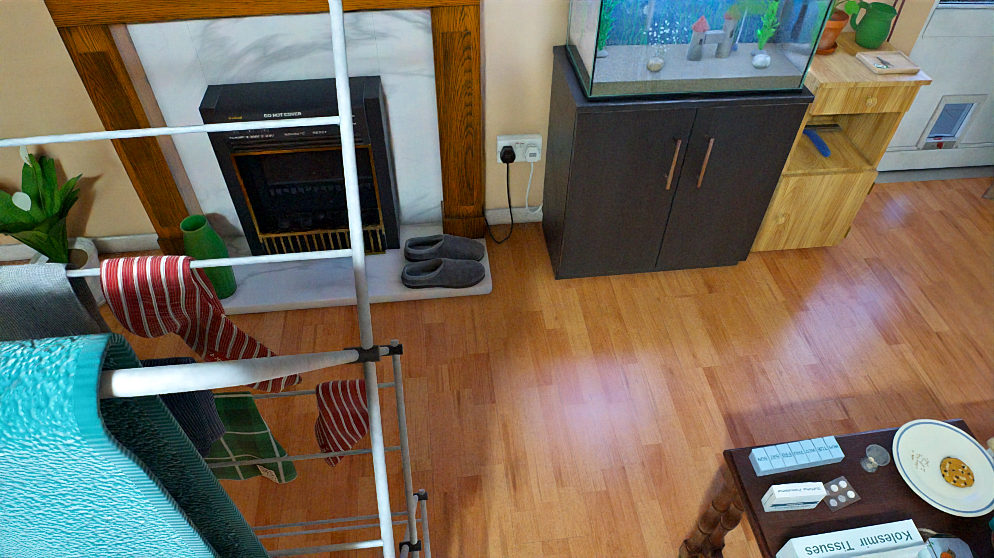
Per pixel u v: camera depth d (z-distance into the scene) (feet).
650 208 6.236
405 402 5.862
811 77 5.670
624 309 6.729
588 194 6.000
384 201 6.598
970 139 8.411
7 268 1.535
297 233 6.665
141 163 5.970
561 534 5.024
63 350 0.667
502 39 5.991
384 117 6.185
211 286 1.729
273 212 6.971
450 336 6.422
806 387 6.065
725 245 6.772
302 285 6.694
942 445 3.775
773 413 5.854
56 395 0.643
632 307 6.751
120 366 0.740
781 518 3.462
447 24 5.415
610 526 5.077
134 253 7.165
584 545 4.965
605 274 7.054
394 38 5.770
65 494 0.749
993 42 7.315
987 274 7.227
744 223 6.564
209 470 0.939
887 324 6.652
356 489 5.251
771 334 6.526
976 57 7.444
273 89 5.805
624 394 5.975
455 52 5.598
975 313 6.788
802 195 6.565
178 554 0.912
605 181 5.911
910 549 3.086
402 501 5.189
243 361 0.756
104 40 5.094
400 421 2.591
